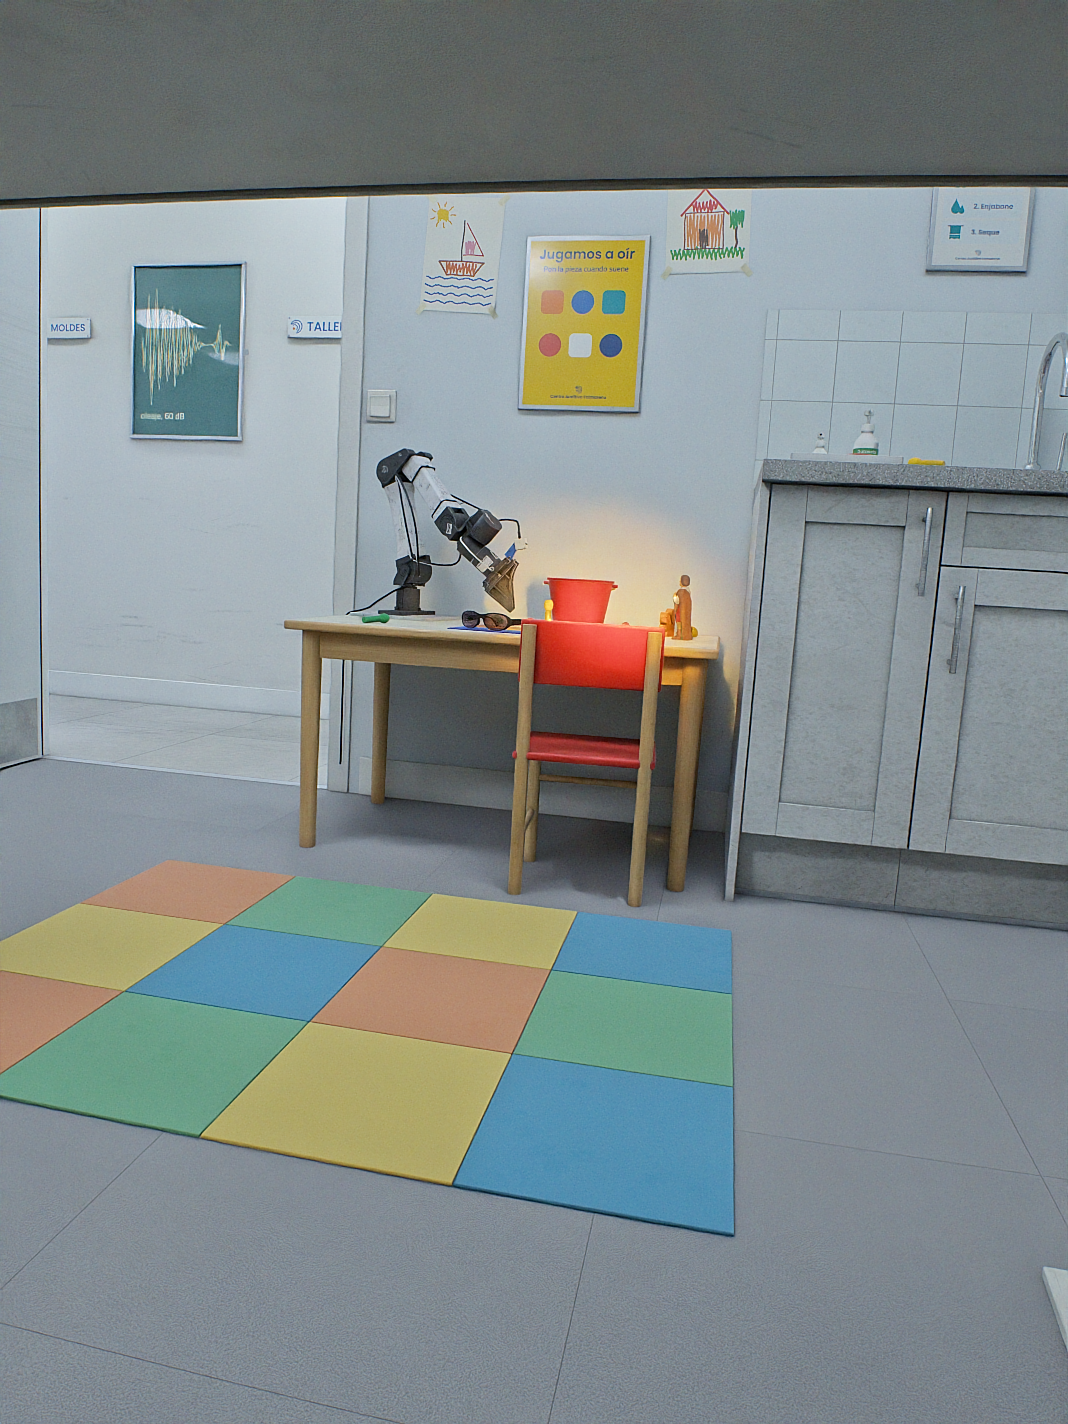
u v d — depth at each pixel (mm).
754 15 97
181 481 4120
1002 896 1974
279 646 4123
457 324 2577
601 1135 1131
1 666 2786
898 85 109
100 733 3492
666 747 2607
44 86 120
